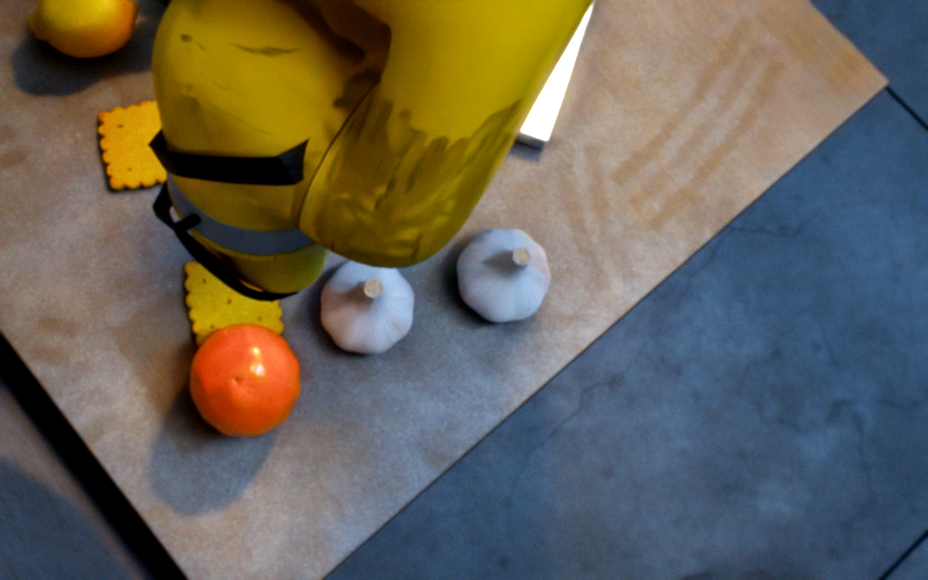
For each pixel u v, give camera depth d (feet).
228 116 1.014
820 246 5.077
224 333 1.865
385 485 1.982
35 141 2.138
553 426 4.821
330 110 0.993
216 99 1.010
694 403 4.866
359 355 2.044
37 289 2.060
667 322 4.960
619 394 4.867
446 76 0.845
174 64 1.023
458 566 4.652
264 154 1.022
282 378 1.833
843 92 2.214
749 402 4.874
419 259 1.085
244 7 0.997
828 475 4.798
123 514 2.263
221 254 1.375
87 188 2.116
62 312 2.050
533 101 0.963
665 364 4.909
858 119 5.252
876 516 4.757
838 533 4.733
